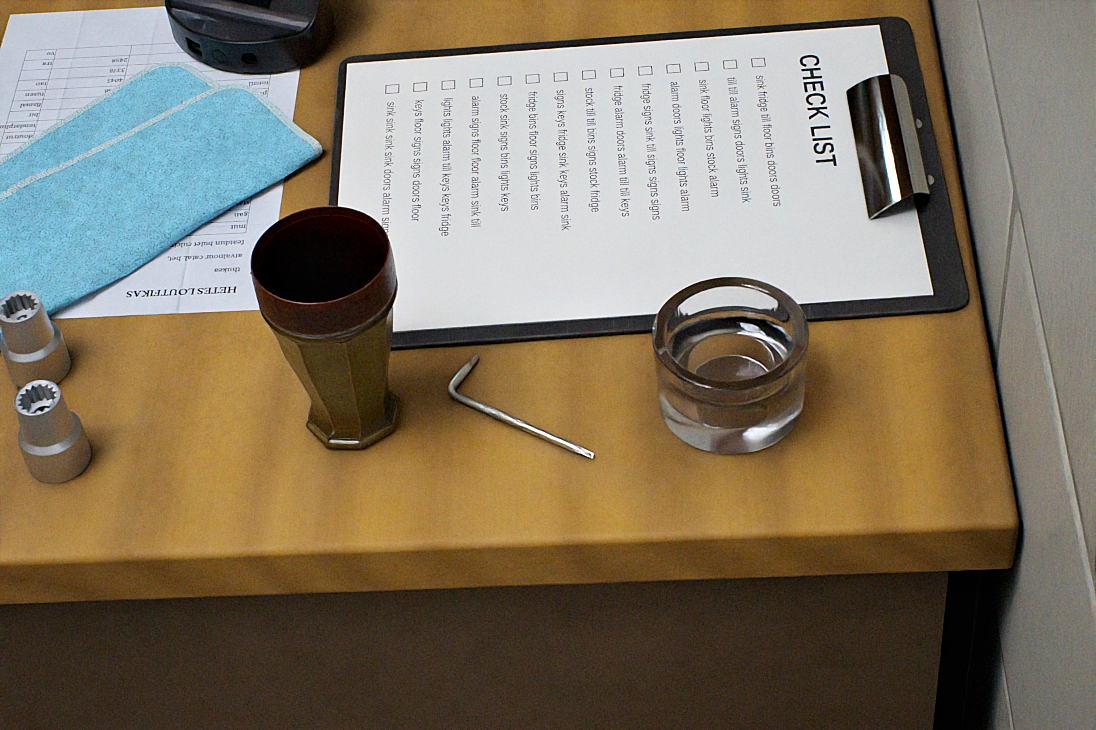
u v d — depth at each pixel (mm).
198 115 1176
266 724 1093
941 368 1017
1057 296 848
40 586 992
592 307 1055
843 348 1030
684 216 1094
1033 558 938
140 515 991
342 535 974
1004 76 961
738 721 1086
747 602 1012
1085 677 825
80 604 1019
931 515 957
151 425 1029
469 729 1094
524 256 1083
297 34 1187
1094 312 774
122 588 993
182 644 1042
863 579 998
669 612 1018
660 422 1007
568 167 1126
